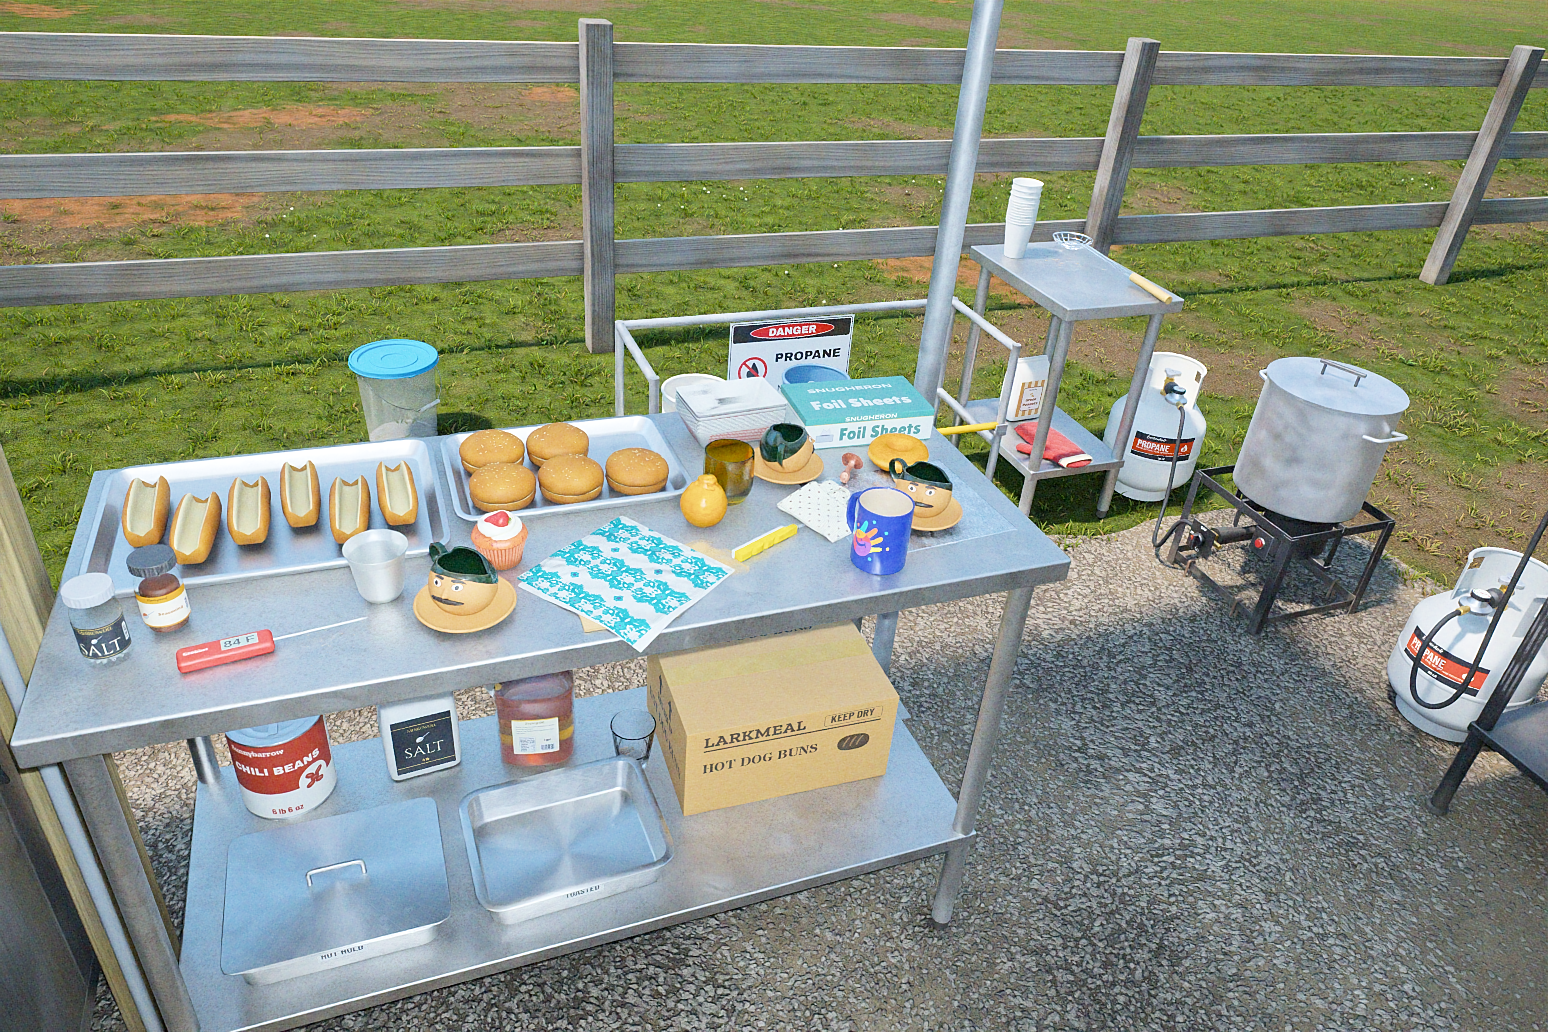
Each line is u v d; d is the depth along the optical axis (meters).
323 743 1.832
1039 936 2.063
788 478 1.705
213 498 1.475
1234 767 2.499
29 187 3.365
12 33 3.151
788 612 1.428
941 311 2.031
